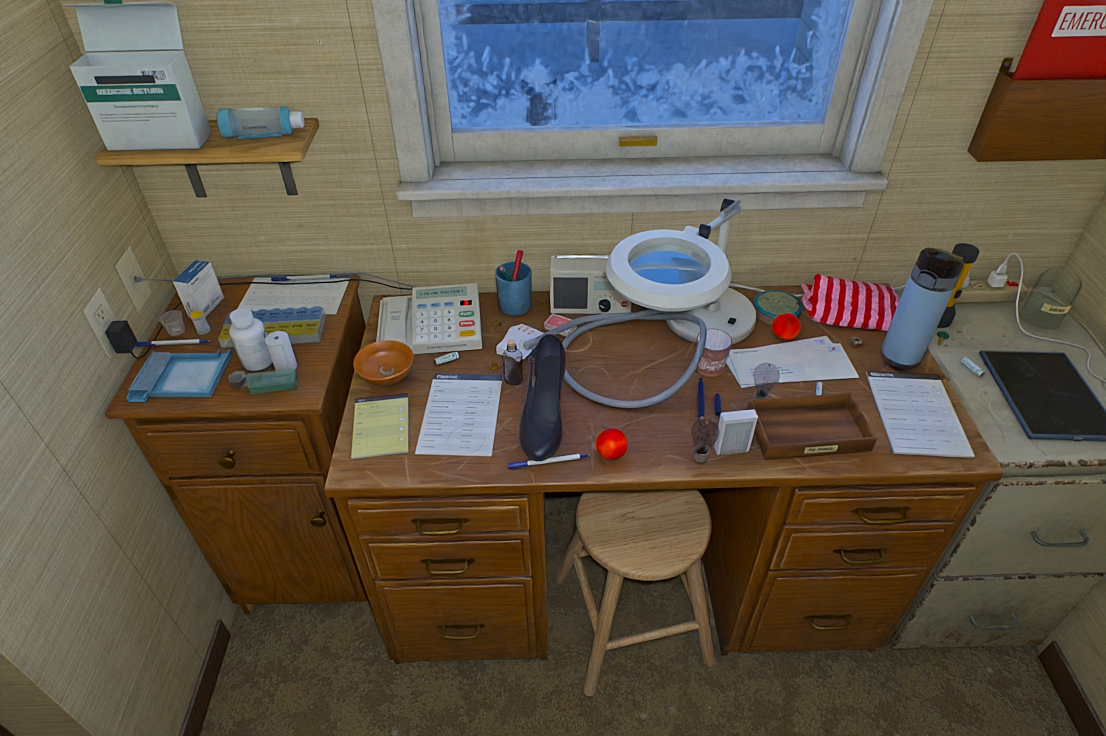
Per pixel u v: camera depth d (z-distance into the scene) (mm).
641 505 1604
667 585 1958
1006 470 1340
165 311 1561
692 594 1634
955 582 1563
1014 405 1420
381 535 1389
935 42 1345
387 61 1336
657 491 1631
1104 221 1566
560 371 1359
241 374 1390
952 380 1487
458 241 1616
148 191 1519
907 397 1416
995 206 1582
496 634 1637
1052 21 1292
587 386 1460
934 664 1789
